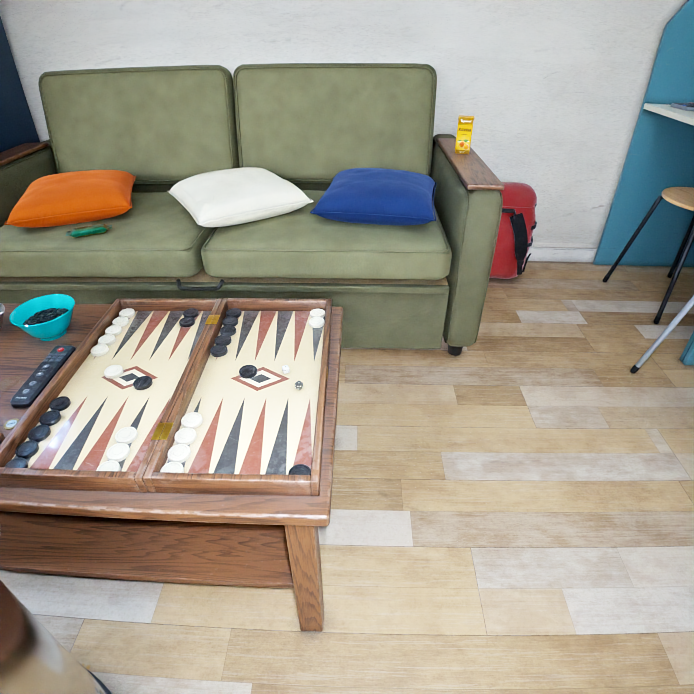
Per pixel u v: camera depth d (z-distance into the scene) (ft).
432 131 5.632
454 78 5.945
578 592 3.094
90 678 2.308
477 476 3.927
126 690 2.616
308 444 2.359
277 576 2.709
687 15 5.287
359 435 4.324
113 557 2.791
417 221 4.503
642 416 4.495
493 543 3.414
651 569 3.210
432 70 5.366
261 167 5.806
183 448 2.302
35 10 5.563
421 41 5.709
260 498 2.122
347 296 4.738
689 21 5.323
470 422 4.455
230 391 2.691
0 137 5.641
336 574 3.229
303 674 2.708
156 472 2.100
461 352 5.383
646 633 2.855
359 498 3.754
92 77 5.416
